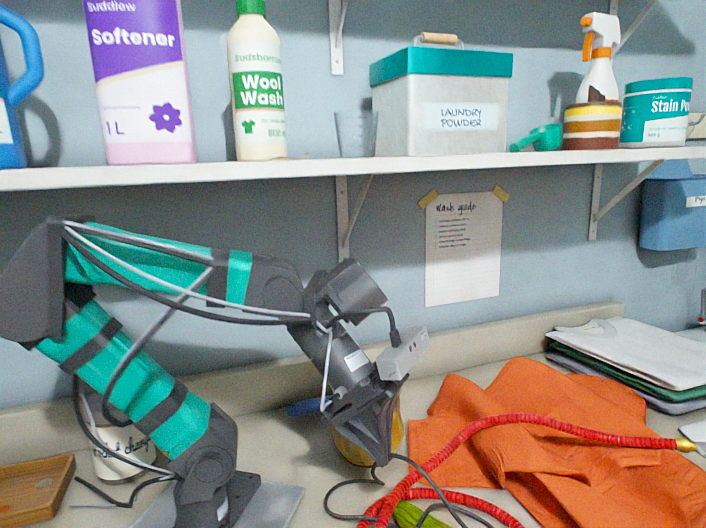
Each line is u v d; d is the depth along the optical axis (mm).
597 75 819
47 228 424
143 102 553
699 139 1159
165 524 596
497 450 644
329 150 840
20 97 545
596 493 577
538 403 791
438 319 1002
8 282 434
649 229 1101
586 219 1087
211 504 552
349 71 822
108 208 736
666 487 591
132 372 500
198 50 733
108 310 769
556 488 582
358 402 515
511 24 912
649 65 1054
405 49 638
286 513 608
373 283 532
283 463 721
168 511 618
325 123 827
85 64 686
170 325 809
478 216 979
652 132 856
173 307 397
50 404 747
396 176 896
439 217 947
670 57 1070
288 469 707
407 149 673
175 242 503
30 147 684
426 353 971
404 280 952
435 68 653
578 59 984
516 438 649
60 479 664
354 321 543
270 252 842
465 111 690
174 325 811
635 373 845
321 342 528
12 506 643
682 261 1234
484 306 1037
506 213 1004
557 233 1065
